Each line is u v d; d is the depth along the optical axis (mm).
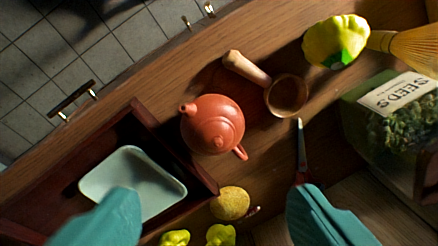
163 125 285
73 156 254
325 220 67
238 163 342
